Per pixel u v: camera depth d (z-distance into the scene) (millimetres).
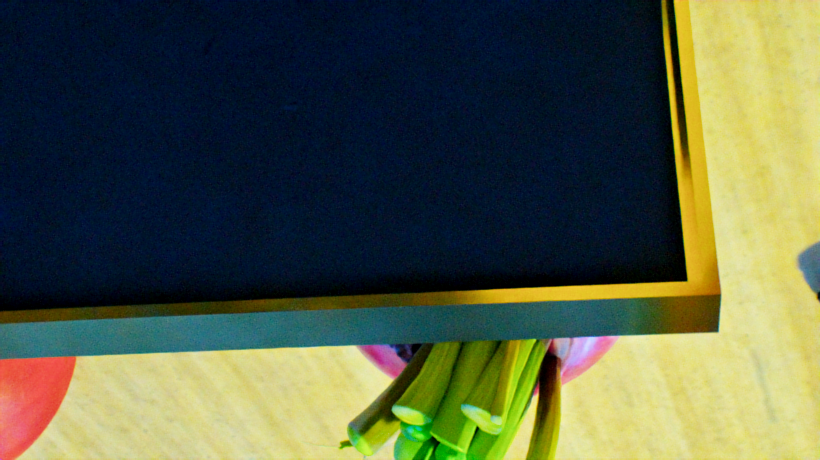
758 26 343
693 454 466
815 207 383
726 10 340
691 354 430
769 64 351
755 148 370
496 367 300
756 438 457
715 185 380
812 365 430
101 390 465
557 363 337
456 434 288
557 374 335
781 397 441
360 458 482
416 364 322
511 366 297
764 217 387
